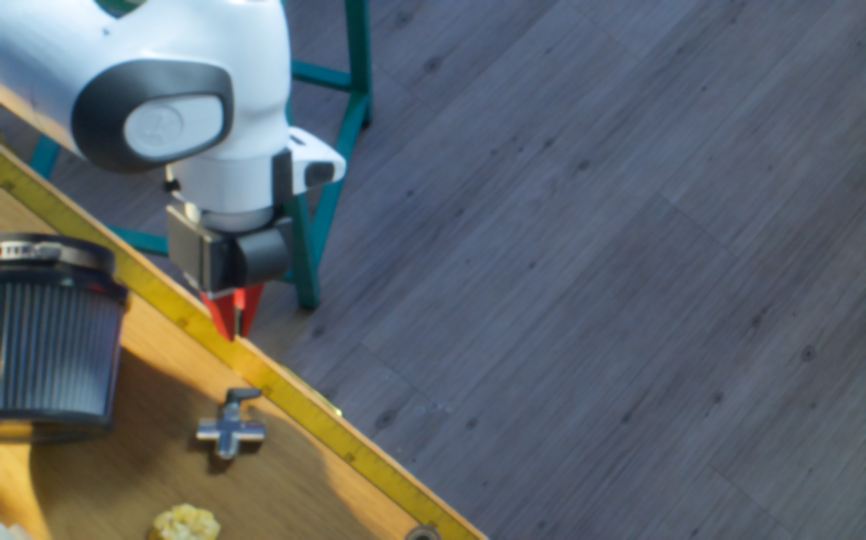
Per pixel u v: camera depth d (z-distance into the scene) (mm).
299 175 1085
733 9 2573
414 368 2191
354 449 1242
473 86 2389
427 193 2300
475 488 2148
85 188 2172
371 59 2142
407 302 2226
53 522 1168
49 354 1092
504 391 2213
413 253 2258
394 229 2265
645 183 2403
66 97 919
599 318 2295
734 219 2420
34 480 1175
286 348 2156
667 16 2533
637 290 2329
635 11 2521
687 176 2428
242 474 1213
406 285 2236
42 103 934
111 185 2183
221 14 965
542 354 2249
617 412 2245
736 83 2519
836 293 2417
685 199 2411
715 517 2223
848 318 2406
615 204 2375
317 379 2150
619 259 2341
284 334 2163
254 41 987
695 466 2245
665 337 2311
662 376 2285
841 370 2367
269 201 1064
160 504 1190
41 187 1260
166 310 1247
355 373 2167
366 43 2049
